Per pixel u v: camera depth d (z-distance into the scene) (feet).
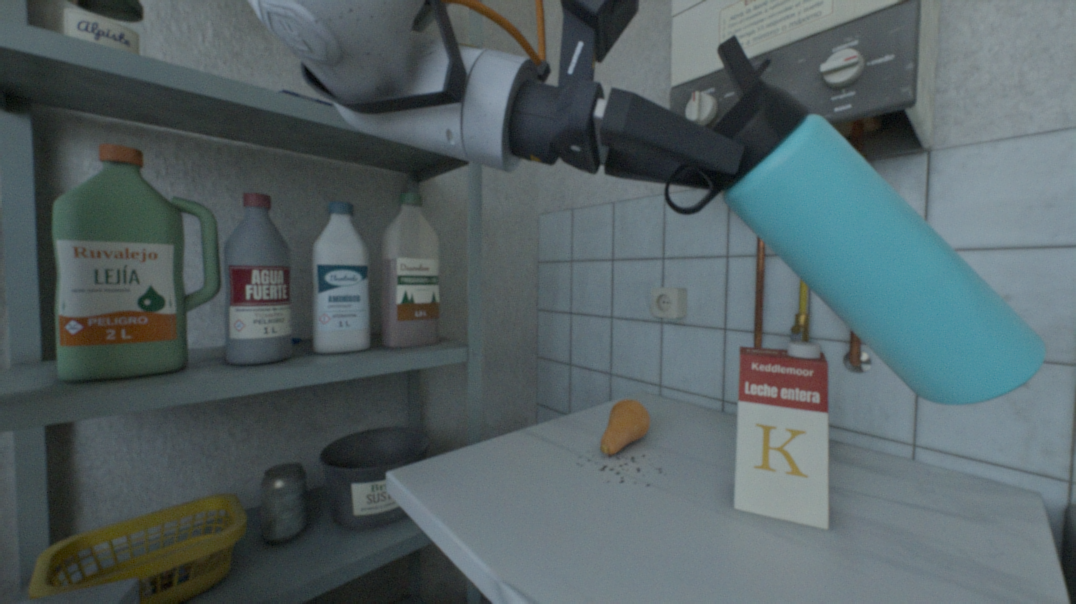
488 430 3.817
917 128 1.699
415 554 3.253
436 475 1.813
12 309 1.857
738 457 1.564
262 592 1.883
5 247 1.837
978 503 1.637
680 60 2.139
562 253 3.884
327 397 2.864
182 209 1.815
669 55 3.005
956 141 1.912
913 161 2.025
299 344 2.515
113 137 2.120
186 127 2.217
